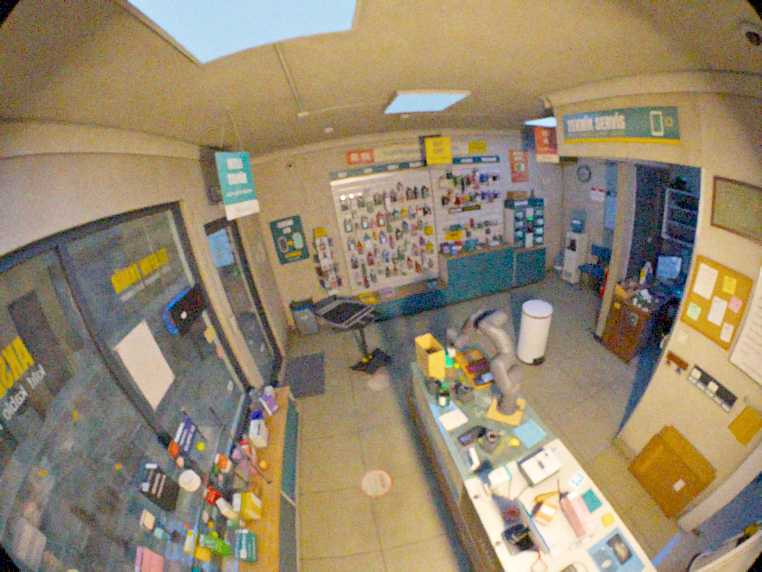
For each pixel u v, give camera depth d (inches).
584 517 23.13
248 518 46.27
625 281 95.23
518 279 175.55
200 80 30.54
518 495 33.67
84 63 9.80
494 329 46.56
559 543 22.99
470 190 159.43
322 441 90.65
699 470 24.47
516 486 35.39
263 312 131.39
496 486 34.36
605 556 16.93
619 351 96.30
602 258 146.21
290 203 142.87
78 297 26.08
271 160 131.48
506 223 170.85
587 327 121.74
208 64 26.72
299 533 56.36
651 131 36.36
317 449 87.25
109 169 32.61
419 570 44.09
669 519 26.49
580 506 25.06
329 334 162.30
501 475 33.18
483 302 170.38
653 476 39.60
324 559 48.64
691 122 24.36
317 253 157.01
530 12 21.71
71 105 14.32
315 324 161.77
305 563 47.05
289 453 76.85
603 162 126.90
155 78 22.97
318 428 96.81
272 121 71.33
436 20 27.34
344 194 146.47
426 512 60.83
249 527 44.51
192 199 70.07
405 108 80.94
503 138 150.37
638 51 21.34
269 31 22.63
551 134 86.81
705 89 16.29
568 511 26.49
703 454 25.40
